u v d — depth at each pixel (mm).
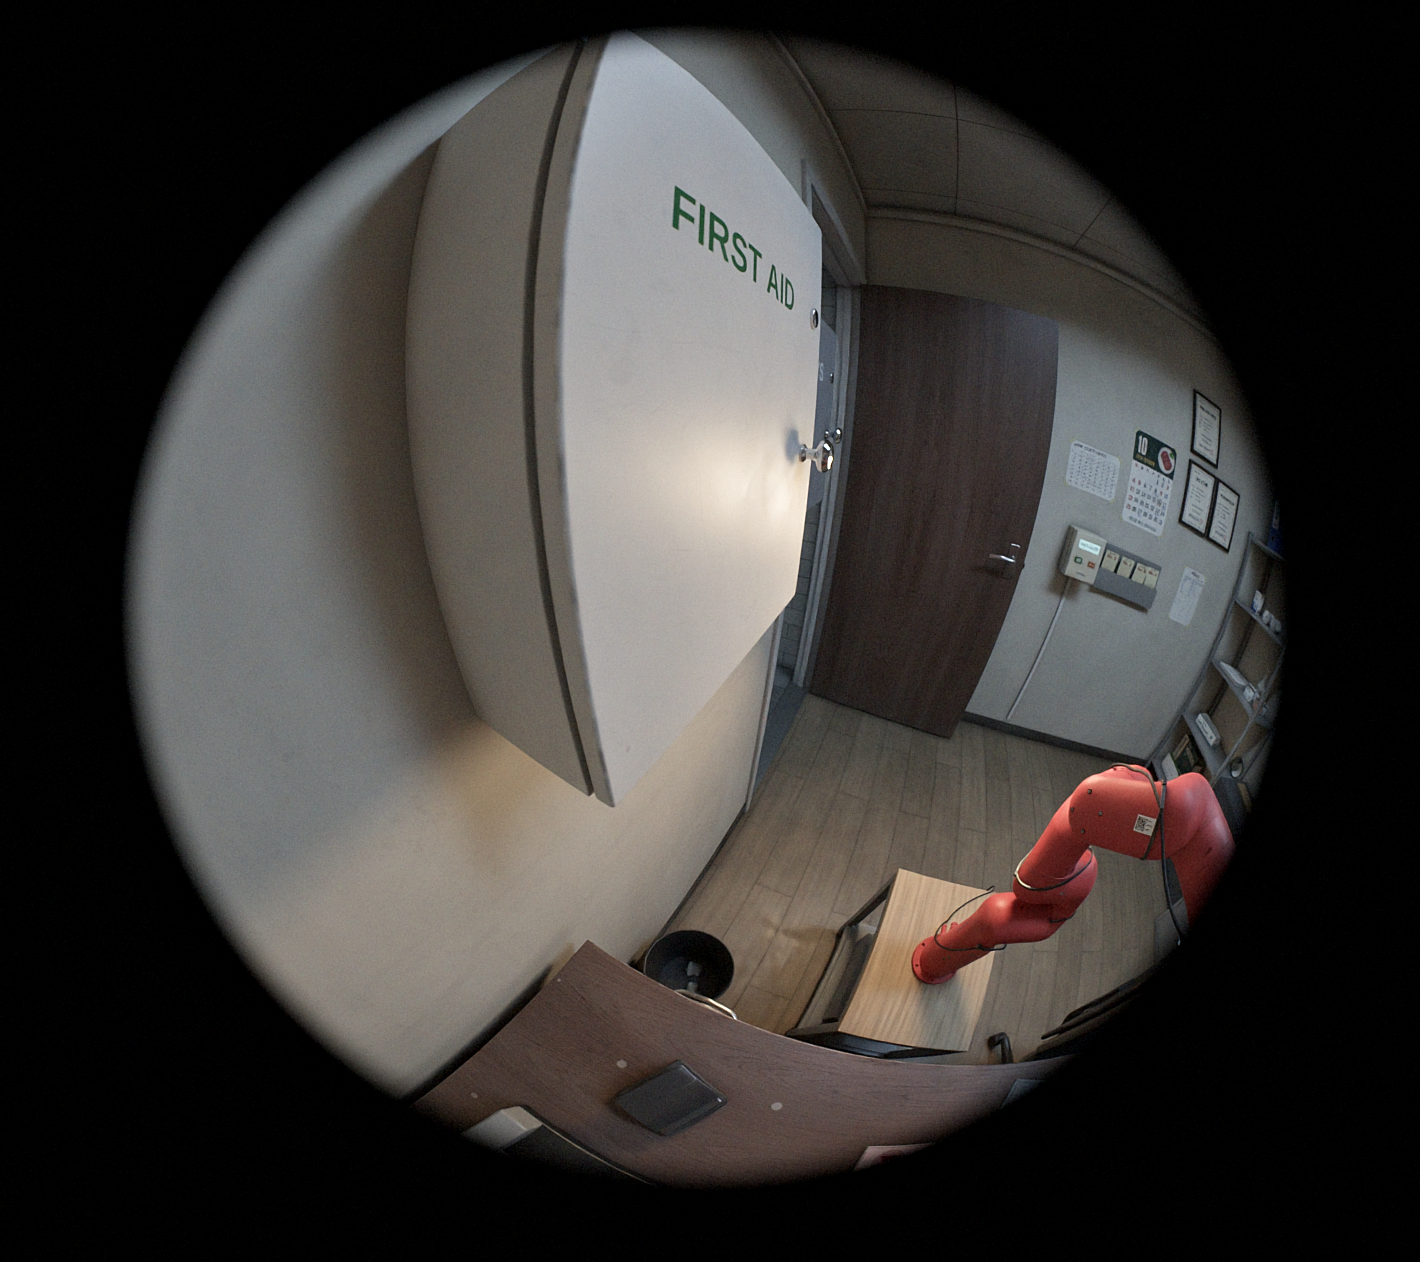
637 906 723
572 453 131
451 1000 247
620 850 580
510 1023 295
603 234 99
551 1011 333
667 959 883
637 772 239
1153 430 798
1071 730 1527
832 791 1550
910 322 1152
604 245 102
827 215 683
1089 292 702
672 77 60
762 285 213
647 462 171
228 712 96
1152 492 913
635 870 658
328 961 118
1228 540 617
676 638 241
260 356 72
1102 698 1369
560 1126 141
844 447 1575
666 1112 181
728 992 810
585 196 83
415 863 231
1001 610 1416
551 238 89
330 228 63
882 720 1938
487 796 306
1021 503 1213
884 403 1367
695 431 198
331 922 138
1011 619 1568
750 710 1073
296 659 142
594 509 150
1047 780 1412
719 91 202
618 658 191
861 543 1671
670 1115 178
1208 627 823
